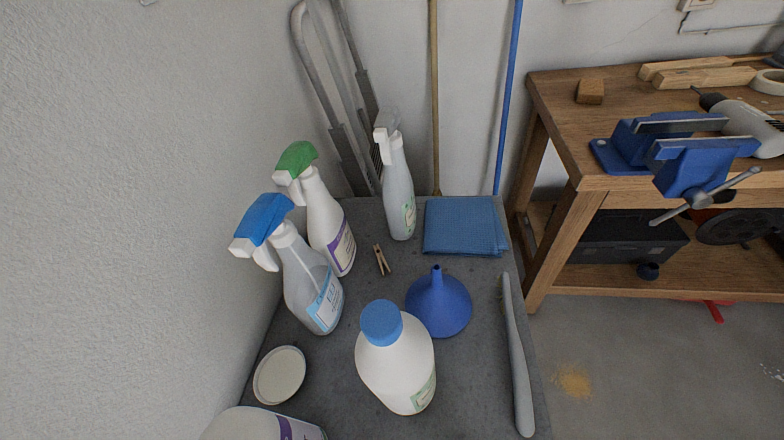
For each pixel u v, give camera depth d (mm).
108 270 260
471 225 581
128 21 278
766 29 853
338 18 857
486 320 456
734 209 961
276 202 324
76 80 238
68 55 233
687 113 527
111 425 261
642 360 1105
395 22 940
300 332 481
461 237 562
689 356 1095
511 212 1410
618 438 962
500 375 402
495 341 433
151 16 300
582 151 678
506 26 916
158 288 305
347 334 469
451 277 502
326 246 469
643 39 904
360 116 1040
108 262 260
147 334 294
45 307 218
